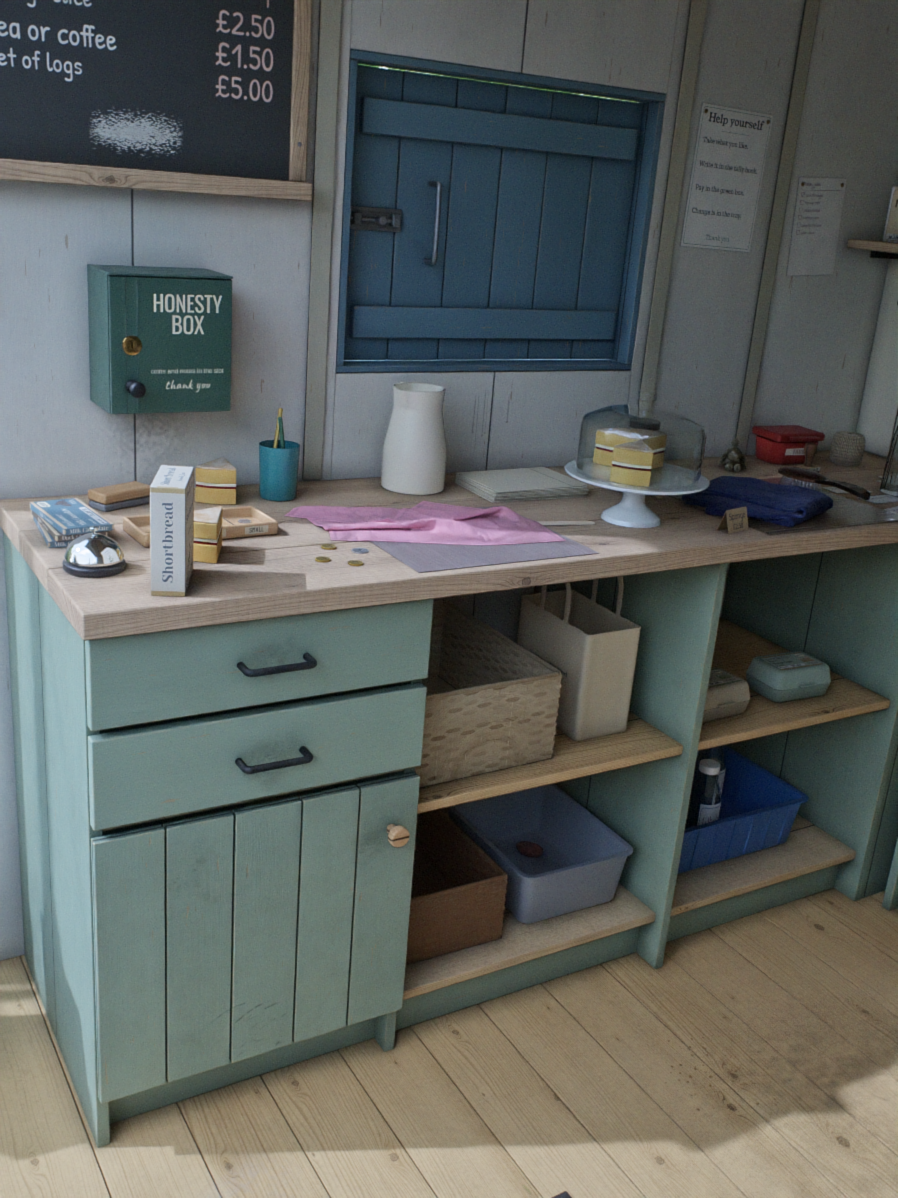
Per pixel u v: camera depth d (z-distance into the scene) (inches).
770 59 96.64
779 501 87.62
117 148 73.05
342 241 83.04
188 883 68.04
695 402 104.68
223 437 83.25
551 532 79.15
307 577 66.75
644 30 89.78
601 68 88.97
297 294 82.58
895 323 111.16
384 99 82.52
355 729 70.46
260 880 70.55
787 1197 72.61
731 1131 77.43
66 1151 71.57
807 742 107.30
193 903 68.67
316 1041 80.41
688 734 86.64
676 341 101.31
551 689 81.28
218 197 77.62
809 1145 76.81
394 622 69.37
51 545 67.97
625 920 91.00
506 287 93.13
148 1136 73.17
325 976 75.65
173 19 72.27
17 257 72.61
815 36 98.21
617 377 99.33
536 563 72.68
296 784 69.59
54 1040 80.40
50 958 78.98
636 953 94.86
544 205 92.44
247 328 81.54
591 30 87.50
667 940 96.52
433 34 81.44
